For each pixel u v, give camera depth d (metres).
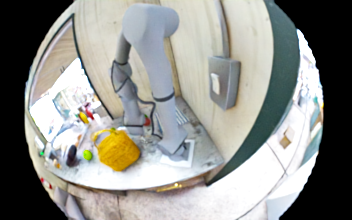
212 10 0.109
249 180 0.714
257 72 0.108
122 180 0.333
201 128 0.498
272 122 0.098
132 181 0.330
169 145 0.295
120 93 0.293
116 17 0.296
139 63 0.563
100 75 0.513
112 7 0.220
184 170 0.346
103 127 0.694
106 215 0.491
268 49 0.063
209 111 0.374
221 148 0.348
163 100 0.181
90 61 0.418
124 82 0.268
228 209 0.527
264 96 0.110
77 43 0.272
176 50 0.485
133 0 0.239
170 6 0.246
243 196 0.583
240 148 0.212
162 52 0.121
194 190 0.870
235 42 0.121
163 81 0.155
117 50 0.162
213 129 0.385
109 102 0.660
